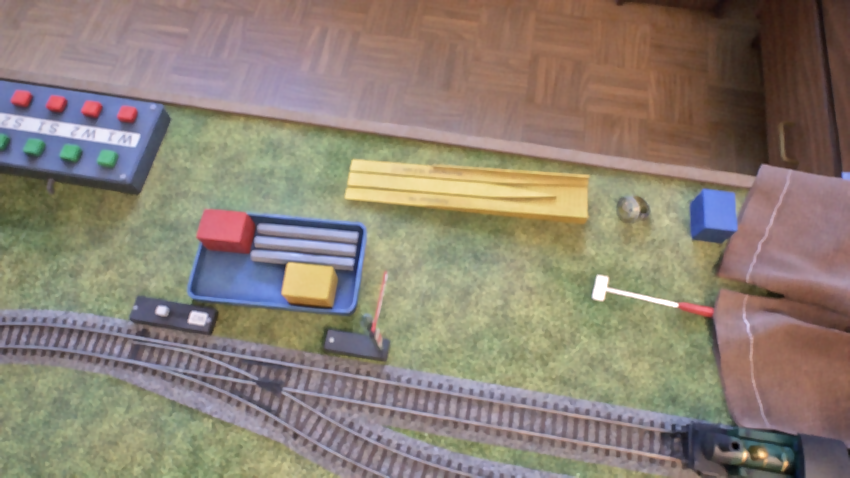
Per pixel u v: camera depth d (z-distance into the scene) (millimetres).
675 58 1529
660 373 414
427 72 1512
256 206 467
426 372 414
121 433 398
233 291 436
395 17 1586
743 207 465
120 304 435
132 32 1566
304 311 425
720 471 369
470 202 460
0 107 479
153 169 481
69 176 457
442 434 397
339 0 1611
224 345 420
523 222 461
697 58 1529
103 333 424
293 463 390
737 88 1490
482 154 486
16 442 396
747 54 1534
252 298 434
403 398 406
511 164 482
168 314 422
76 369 415
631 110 1464
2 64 1523
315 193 472
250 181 476
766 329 406
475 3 1606
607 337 424
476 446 394
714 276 443
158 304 425
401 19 1583
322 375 412
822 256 436
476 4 1604
